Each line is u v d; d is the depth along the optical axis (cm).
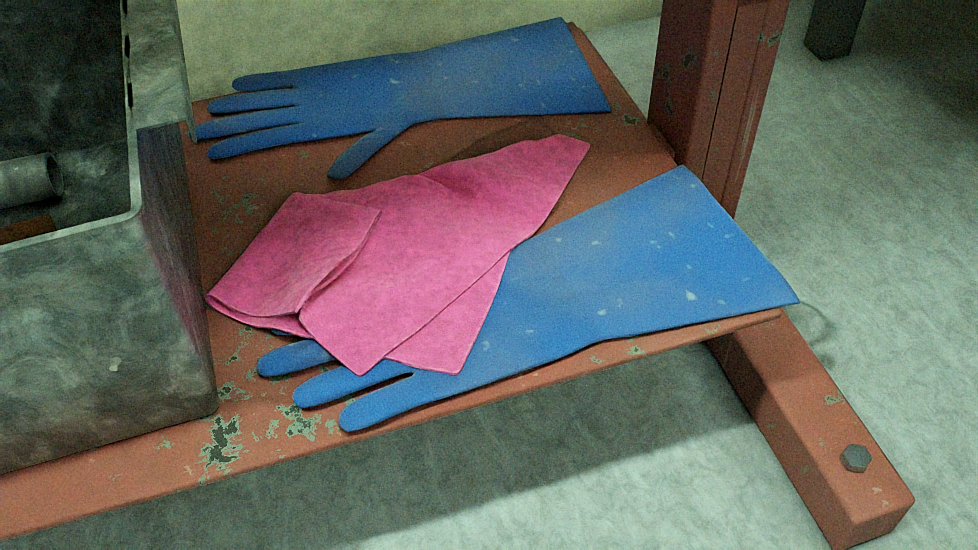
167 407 46.5
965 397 64.5
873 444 56.5
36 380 41.2
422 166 62.5
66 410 43.8
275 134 64.0
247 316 53.1
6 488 45.7
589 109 65.8
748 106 60.5
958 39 97.1
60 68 59.7
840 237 76.3
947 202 78.9
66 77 60.3
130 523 59.7
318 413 48.4
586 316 51.7
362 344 50.0
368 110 66.3
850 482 54.7
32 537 59.1
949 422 63.0
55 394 42.5
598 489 60.5
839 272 73.5
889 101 89.5
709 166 64.0
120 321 40.1
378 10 89.3
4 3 55.3
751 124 62.0
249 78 68.9
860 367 66.7
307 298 51.2
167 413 46.9
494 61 70.3
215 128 64.7
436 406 48.5
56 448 45.9
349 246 54.7
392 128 64.3
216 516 59.9
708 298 52.4
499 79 68.6
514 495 60.4
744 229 77.3
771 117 88.1
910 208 78.5
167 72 42.3
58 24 57.5
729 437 63.0
